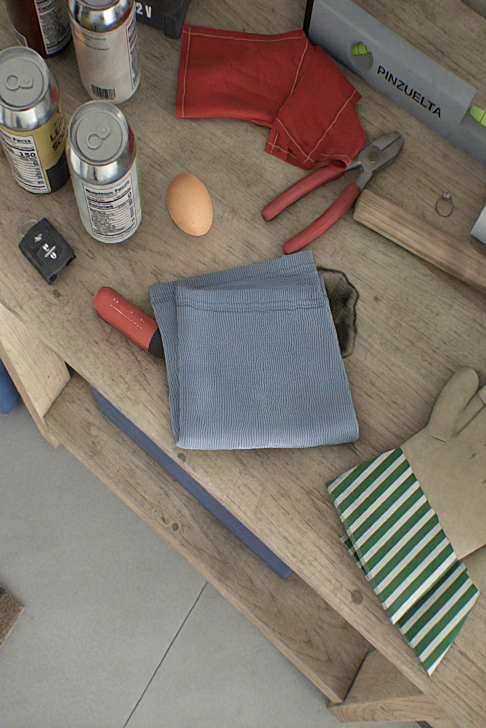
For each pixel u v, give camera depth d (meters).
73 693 1.543
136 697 1.547
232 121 0.869
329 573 0.736
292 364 0.778
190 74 0.871
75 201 0.830
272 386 0.766
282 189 0.848
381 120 0.879
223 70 0.875
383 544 0.721
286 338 0.786
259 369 0.771
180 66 0.878
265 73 0.881
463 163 0.869
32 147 0.750
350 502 0.732
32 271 0.804
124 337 0.790
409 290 0.823
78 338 0.787
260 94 0.875
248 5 0.912
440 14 0.922
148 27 0.896
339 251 0.831
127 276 0.809
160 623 1.587
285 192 0.833
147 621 1.587
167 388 0.777
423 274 0.829
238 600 1.433
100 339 0.788
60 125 0.760
